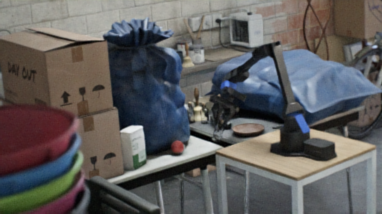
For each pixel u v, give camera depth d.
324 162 2.826
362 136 5.431
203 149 3.283
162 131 3.201
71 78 2.844
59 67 2.807
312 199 4.418
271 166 2.828
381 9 5.882
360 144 2.996
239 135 3.343
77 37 2.947
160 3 5.056
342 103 3.473
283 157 2.916
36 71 2.866
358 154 2.901
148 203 2.490
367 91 3.506
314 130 3.223
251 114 3.657
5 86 3.207
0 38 3.149
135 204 2.505
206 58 4.983
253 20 5.202
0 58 3.193
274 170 2.787
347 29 5.956
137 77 3.156
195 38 5.231
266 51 2.970
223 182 3.076
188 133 3.335
